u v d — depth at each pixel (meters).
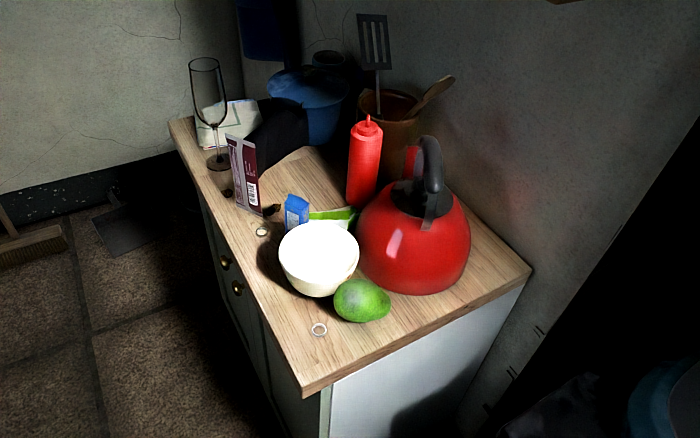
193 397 1.435
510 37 0.682
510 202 0.795
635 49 0.534
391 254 0.697
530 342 0.868
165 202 2.036
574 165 0.658
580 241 0.694
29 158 1.729
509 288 0.791
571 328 0.924
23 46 1.490
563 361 1.173
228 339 1.586
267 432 1.377
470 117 0.818
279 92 0.942
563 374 1.266
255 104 1.067
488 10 0.700
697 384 0.581
